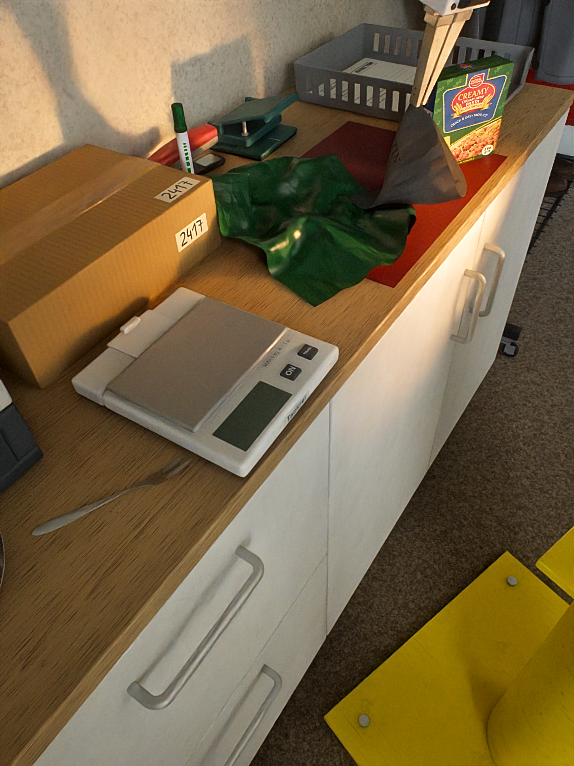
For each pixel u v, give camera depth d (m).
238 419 0.518
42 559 0.460
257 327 0.593
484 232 0.882
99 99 0.802
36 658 0.408
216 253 0.742
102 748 0.464
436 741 0.990
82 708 0.413
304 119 1.014
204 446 0.501
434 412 1.105
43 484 0.509
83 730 0.427
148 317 0.617
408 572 1.211
